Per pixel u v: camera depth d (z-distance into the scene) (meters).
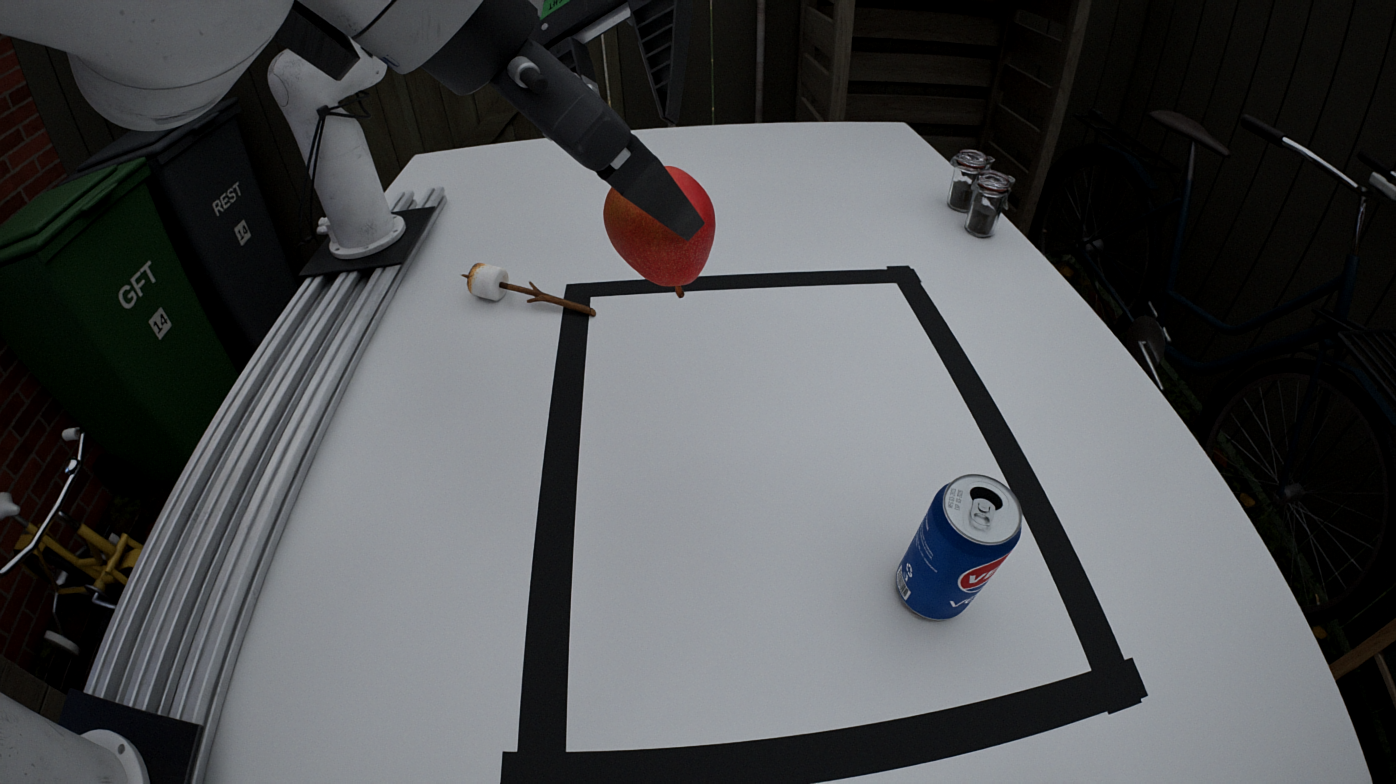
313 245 2.137
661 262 0.357
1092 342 0.633
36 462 1.234
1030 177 1.660
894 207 0.896
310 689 0.375
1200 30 1.341
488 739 0.355
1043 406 0.560
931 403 0.573
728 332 0.673
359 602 0.433
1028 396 0.572
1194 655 0.344
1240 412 1.437
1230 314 1.462
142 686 0.335
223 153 1.595
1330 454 1.066
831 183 0.968
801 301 0.712
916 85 1.828
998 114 1.820
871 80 1.797
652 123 1.911
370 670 0.390
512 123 1.905
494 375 0.636
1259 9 1.068
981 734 0.336
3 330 1.037
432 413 0.596
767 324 0.681
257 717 0.353
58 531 1.288
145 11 0.090
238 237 1.715
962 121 1.895
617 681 0.387
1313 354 0.894
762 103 1.809
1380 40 0.680
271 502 0.474
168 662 0.358
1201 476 0.471
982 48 1.723
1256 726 0.286
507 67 0.232
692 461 0.535
